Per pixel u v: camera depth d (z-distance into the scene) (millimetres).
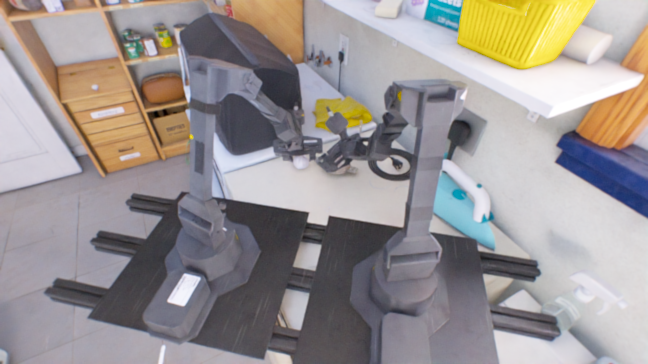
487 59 575
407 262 582
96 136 2301
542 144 743
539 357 798
